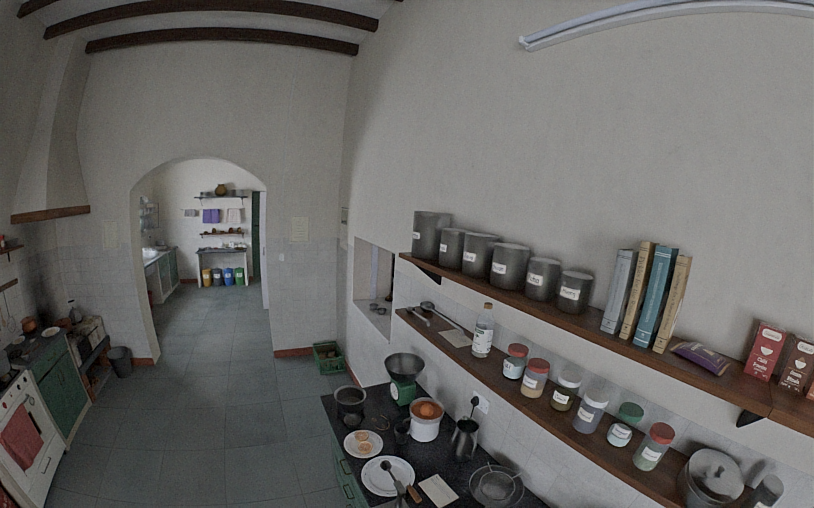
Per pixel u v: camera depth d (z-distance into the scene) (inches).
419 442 45.36
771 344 8.80
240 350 122.60
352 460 39.64
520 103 35.46
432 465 39.89
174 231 191.37
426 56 56.07
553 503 28.95
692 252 17.94
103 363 73.89
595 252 27.92
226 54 82.59
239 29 75.26
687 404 16.71
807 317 6.32
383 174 78.67
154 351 94.35
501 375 34.41
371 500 31.95
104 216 71.13
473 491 33.64
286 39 86.07
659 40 16.10
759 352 9.77
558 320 24.55
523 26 31.91
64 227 59.24
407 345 69.13
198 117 84.93
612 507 20.74
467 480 36.52
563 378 26.31
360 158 96.27
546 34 26.76
